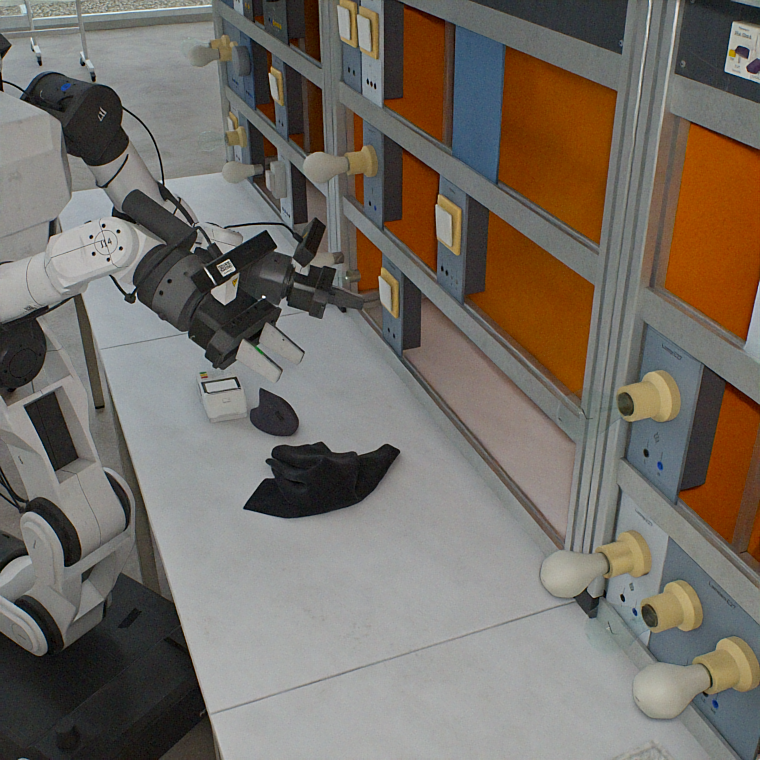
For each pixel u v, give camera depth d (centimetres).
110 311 222.0
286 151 240.5
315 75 206.9
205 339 115.5
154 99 671.3
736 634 108.5
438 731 120.6
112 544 187.3
